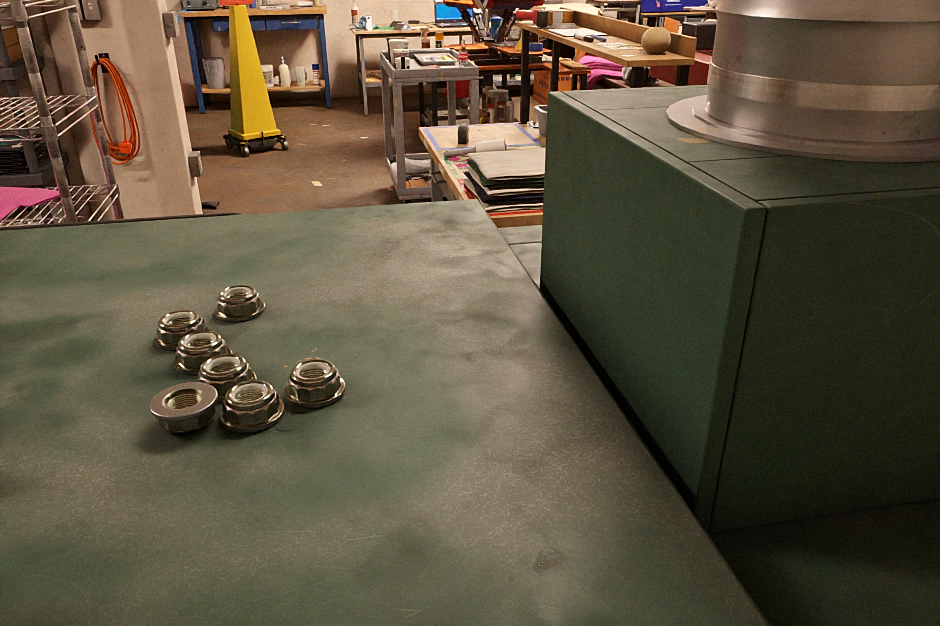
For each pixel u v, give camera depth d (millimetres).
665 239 429
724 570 357
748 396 394
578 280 589
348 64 7648
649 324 462
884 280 377
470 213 837
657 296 446
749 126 468
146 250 743
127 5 3154
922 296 386
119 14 3144
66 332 585
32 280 678
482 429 463
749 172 398
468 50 5842
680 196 405
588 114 538
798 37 429
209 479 422
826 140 440
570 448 445
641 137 476
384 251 735
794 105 442
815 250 361
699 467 413
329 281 670
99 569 361
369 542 376
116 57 3213
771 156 428
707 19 7212
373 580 353
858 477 438
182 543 376
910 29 407
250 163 5428
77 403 493
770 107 453
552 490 411
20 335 581
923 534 434
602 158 514
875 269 373
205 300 636
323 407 487
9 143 3182
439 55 4571
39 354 554
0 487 417
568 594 345
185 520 392
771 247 355
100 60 3130
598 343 557
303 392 485
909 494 453
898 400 416
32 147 3109
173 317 574
